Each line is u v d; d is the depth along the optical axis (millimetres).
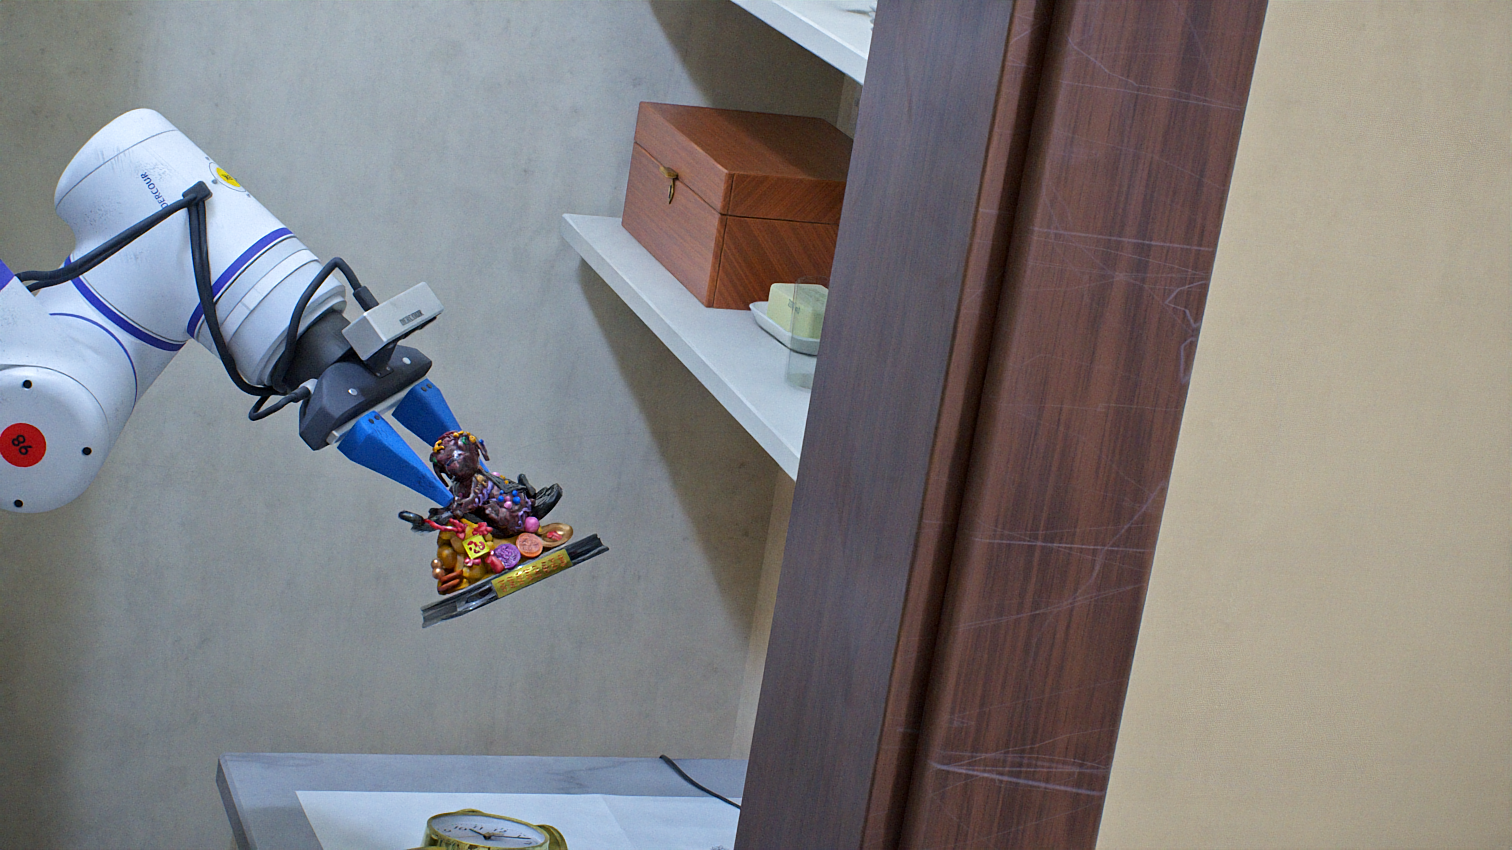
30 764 2978
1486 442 1083
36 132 2793
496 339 2994
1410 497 1080
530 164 2949
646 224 2850
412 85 2889
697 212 2710
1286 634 1082
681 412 3080
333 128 2878
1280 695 1089
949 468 1019
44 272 1990
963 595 1020
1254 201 1024
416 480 2052
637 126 2895
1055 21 973
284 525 2984
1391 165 1036
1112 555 1033
